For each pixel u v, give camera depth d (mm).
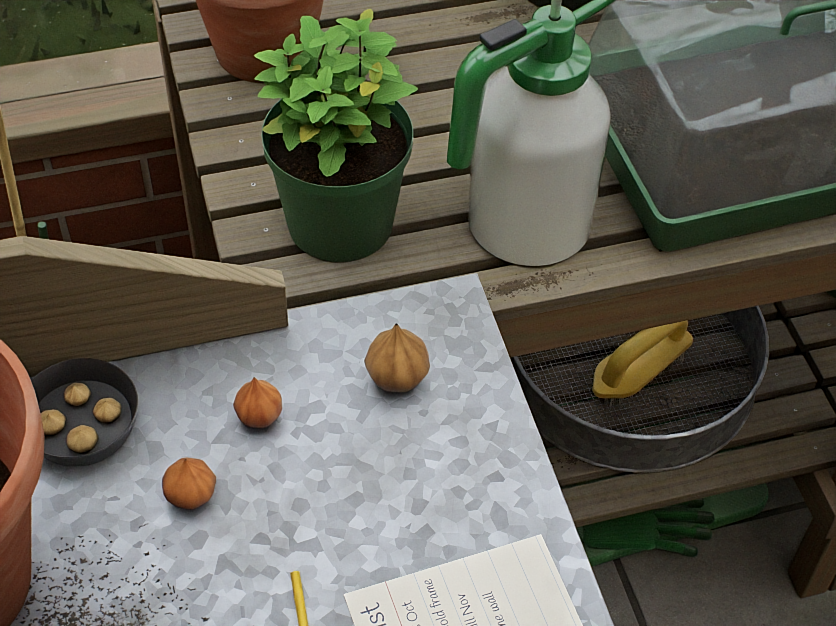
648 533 1972
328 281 1263
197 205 1731
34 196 1739
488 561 1002
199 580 988
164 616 970
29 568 960
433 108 1405
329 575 993
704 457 1782
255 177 1340
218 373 1099
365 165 1212
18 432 899
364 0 1505
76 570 990
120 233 1828
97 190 1759
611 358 1787
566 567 1002
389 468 1049
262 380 1060
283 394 1088
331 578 992
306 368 1104
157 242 1860
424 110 1403
